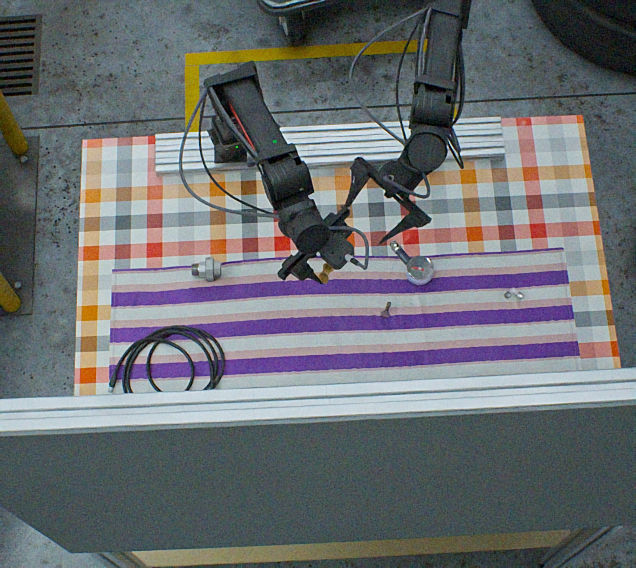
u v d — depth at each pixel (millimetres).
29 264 3284
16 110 3482
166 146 2422
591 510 1958
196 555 2745
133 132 3445
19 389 3151
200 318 2309
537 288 2320
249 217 2391
